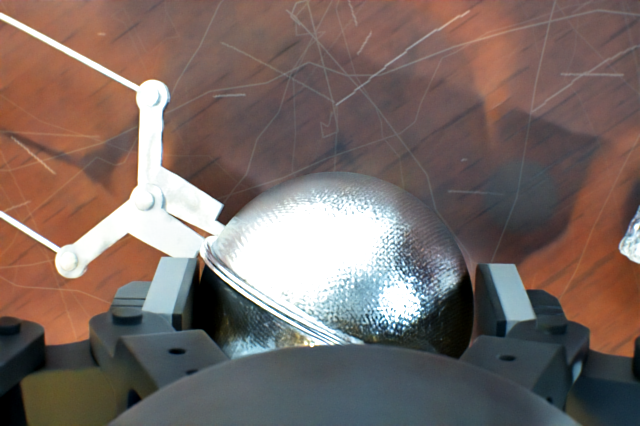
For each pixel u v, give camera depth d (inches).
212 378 6.15
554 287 12.10
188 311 10.52
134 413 6.22
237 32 12.45
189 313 10.61
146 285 11.13
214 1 12.47
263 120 12.45
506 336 9.57
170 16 12.54
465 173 12.18
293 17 12.36
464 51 12.13
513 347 8.76
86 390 9.49
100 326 9.60
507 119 12.10
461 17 12.12
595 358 9.80
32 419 9.41
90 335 9.63
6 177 12.87
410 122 12.24
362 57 12.28
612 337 12.04
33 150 12.81
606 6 11.92
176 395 6.13
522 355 8.63
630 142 11.94
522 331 9.67
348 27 12.29
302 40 12.36
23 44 12.78
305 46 12.36
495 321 10.08
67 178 12.77
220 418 5.68
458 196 12.20
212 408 5.81
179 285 10.61
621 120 11.94
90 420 9.54
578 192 12.03
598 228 12.02
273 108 12.43
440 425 5.52
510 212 12.13
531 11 12.02
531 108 12.06
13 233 12.88
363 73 12.29
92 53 12.68
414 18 12.19
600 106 11.97
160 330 9.55
